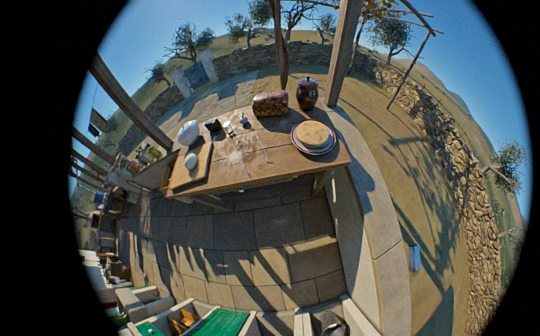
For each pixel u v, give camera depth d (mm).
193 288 562
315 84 486
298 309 638
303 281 804
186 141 438
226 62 2686
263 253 911
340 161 479
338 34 404
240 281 745
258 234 992
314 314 588
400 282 321
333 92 801
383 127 1864
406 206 1129
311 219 1085
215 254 832
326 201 1172
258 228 1019
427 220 997
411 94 2103
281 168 454
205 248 839
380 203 551
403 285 306
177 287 478
